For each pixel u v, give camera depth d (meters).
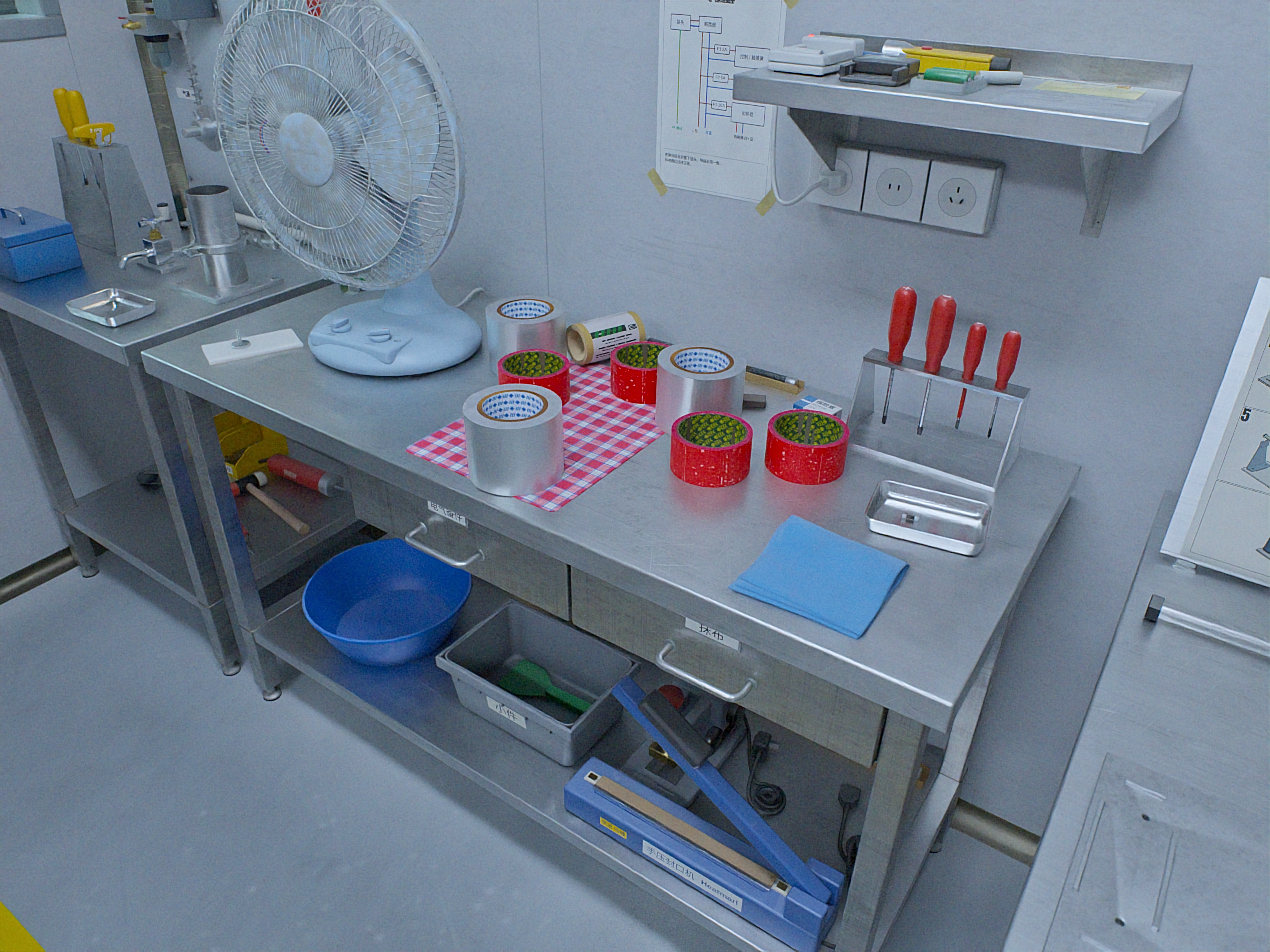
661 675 1.723
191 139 2.137
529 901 1.538
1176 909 0.662
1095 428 1.256
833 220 1.346
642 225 1.545
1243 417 1.024
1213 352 1.132
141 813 1.673
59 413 2.185
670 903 1.346
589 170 1.559
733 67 1.332
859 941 1.124
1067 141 0.912
